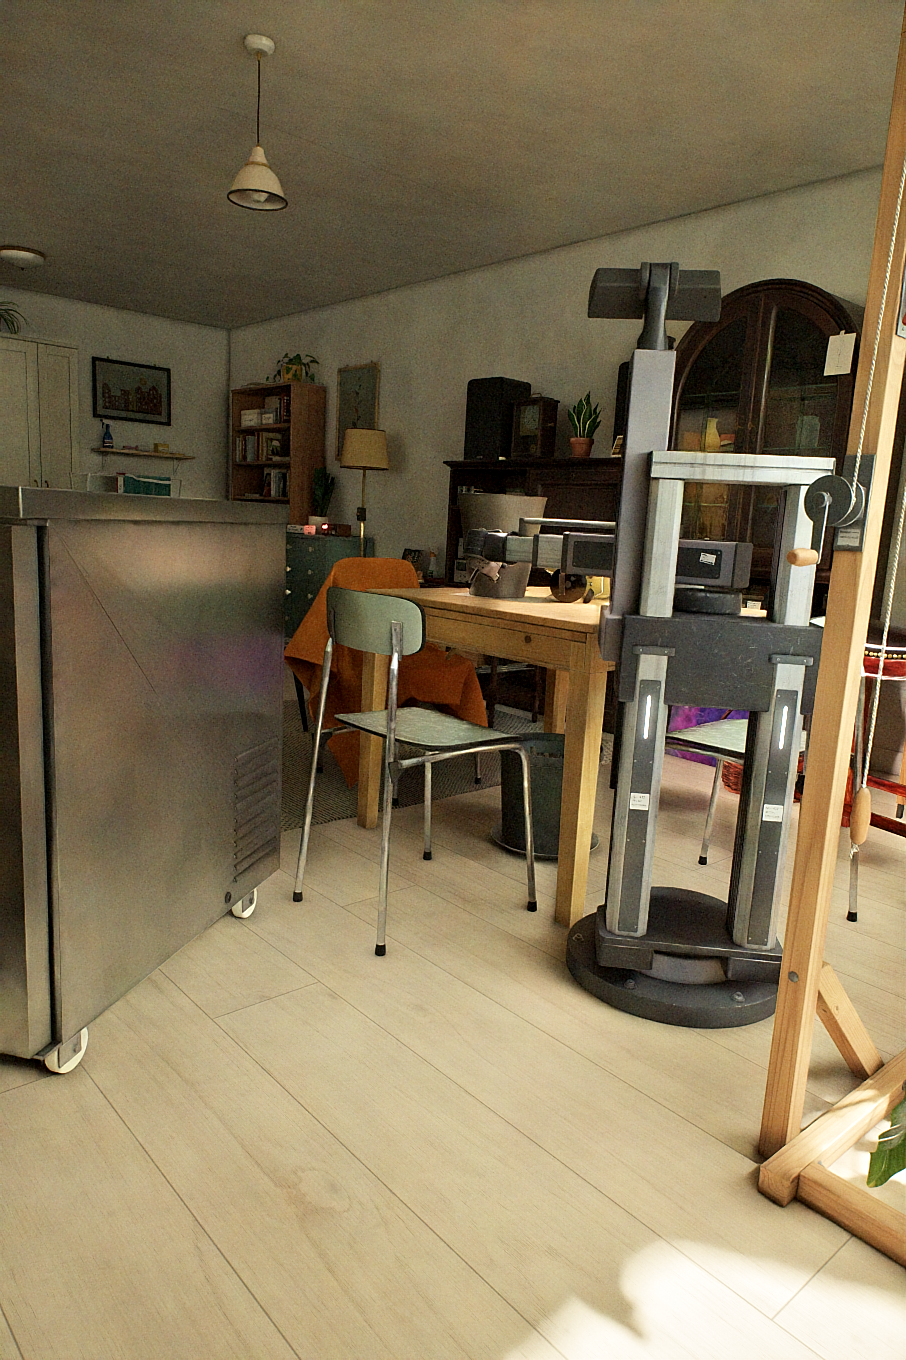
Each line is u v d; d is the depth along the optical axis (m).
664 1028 1.792
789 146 3.564
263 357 7.433
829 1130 1.442
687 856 2.749
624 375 4.335
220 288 6.356
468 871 2.539
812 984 1.369
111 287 6.507
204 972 1.912
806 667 1.708
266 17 2.835
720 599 1.862
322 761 3.390
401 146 3.758
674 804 3.266
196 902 1.814
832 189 3.863
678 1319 1.134
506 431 5.045
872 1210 1.275
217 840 1.875
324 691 2.180
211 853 1.855
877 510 1.245
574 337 4.975
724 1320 1.136
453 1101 1.532
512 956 2.055
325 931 2.129
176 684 1.663
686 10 2.676
